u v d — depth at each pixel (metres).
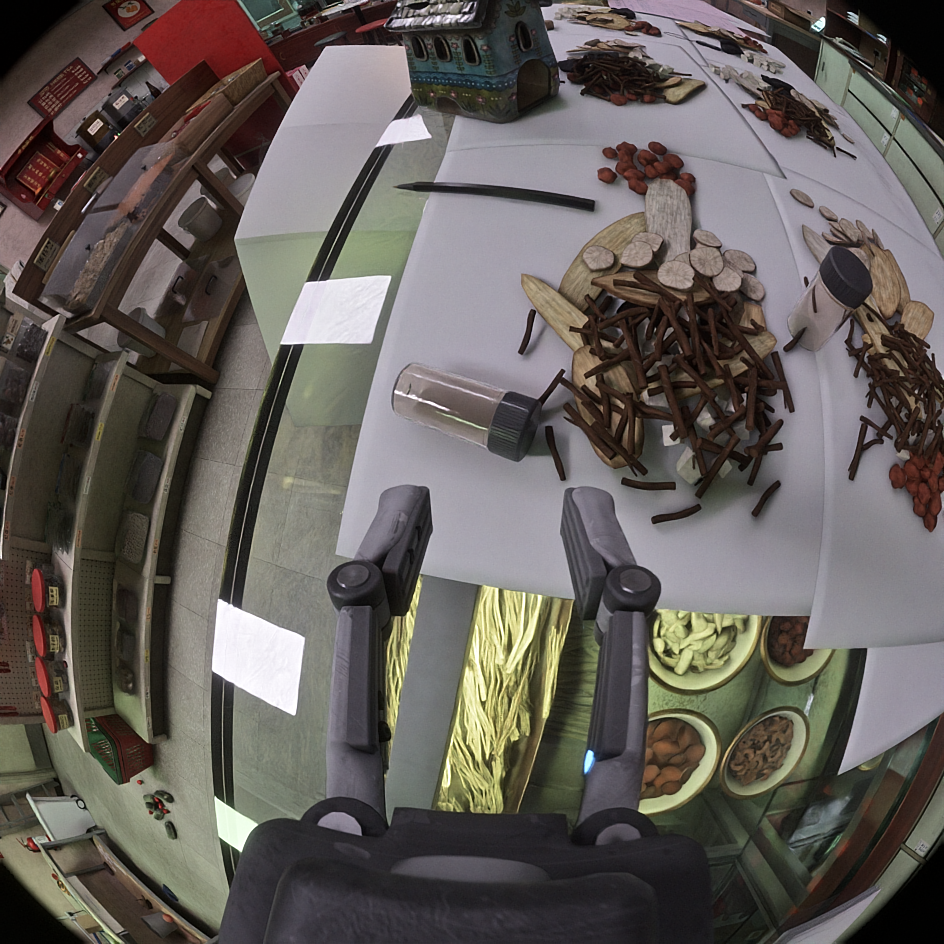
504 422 0.163
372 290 0.652
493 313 0.207
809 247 0.167
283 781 1.079
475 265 0.217
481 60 0.187
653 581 0.075
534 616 0.319
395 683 0.318
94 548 1.201
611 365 0.168
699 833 0.376
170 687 1.265
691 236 0.193
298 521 1.276
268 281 0.574
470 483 0.189
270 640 1.208
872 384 0.145
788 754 0.239
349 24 2.045
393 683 0.331
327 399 1.033
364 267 0.593
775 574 0.147
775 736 0.246
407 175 0.570
